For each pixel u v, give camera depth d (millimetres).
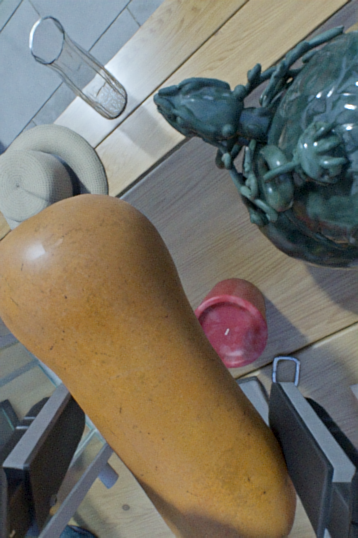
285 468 83
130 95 585
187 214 283
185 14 527
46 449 72
